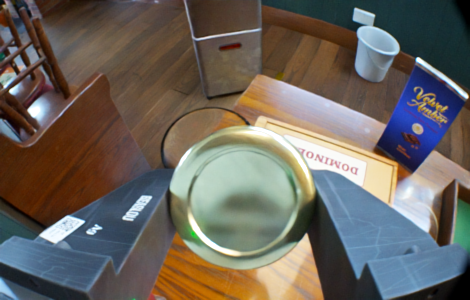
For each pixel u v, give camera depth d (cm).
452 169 28.3
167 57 187.2
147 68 183.8
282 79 155.9
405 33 123.5
